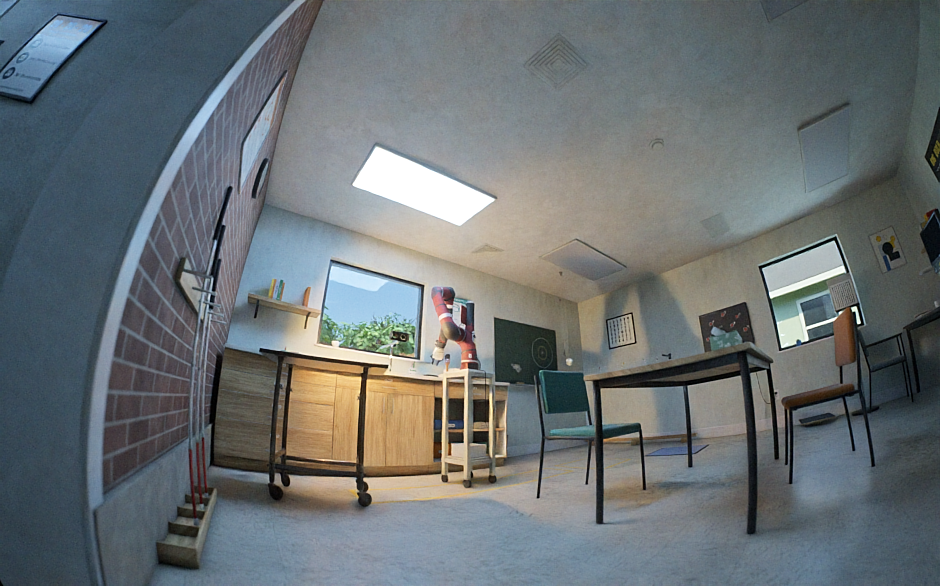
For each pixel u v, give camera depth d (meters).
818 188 2.279
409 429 2.604
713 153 2.222
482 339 4.169
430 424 2.738
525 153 2.450
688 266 4.184
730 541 0.717
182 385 0.962
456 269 4.260
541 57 1.648
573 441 4.611
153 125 0.437
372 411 2.465
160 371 0.685
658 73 1.648
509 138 2.306
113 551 0.222
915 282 1.491
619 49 1.541
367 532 1.130
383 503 1.610
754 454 0.820
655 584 0.610
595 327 5.310
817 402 1.035
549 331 5.011
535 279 4.768
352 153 2.403
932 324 1.237
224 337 2.150
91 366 0.290
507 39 1.555
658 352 4.283
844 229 2.357
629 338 4.725
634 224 3.337
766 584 0.404
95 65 0.481
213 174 0.861
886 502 0.381
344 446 2.226
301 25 1.116
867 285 2.046
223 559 0.594
